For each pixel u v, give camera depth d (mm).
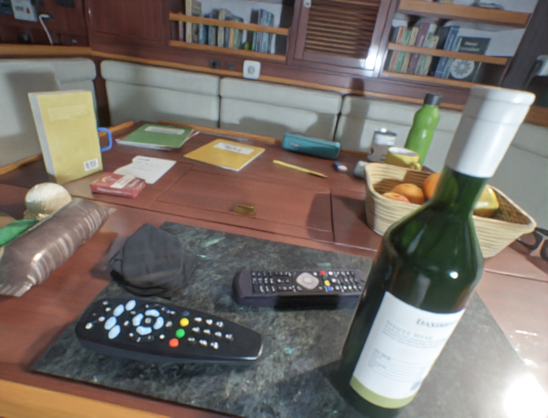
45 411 260
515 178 1307
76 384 289
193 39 1692
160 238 478
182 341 312
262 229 573
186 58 1640
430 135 925
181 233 526
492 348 386
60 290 386
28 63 1151
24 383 285
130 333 308
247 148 983
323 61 1559
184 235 522
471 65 1601
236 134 1116
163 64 1659
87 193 610
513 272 548
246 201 665
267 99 1580
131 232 514
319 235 579
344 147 1653
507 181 1343
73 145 628
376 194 560
